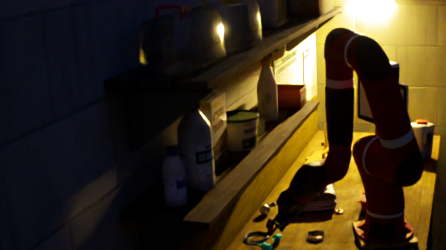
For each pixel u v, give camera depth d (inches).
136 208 61.50
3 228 44.91
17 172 46.35
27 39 46.78
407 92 77.14
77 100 53.66
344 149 78.63
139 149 62.21
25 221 47.39
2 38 44.03
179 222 59.30
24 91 46.79
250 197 96.42
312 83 137.36
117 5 59.14
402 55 133.13
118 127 60.44
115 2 58.76
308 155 124.26
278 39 75.25
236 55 65.65
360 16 134.12
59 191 51.62
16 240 46.37
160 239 64.06
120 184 61.21
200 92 57.99
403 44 132.41
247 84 95.96
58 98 51.02
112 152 59.56
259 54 66.63
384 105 70.62
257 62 100.16
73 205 53.63
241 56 64.87
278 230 92.22
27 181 47.53
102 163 57.93
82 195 54.93
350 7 134.35
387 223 84.02
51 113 50.19
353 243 86.32
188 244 74.86
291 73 119.40
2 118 44.50
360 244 84.99
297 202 78.78
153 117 60.45
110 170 59.33
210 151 64.22
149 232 64.31
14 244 46.14
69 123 52.67
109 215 59.41
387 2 131.20
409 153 73.22
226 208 61.41
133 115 61.18
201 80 54.15
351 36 71.20
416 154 73.84
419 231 88.08
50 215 50.49
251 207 97.11
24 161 47.12
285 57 114.98
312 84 137.39
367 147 79.56
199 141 63.13
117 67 59.76
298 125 87.03
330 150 80.08
